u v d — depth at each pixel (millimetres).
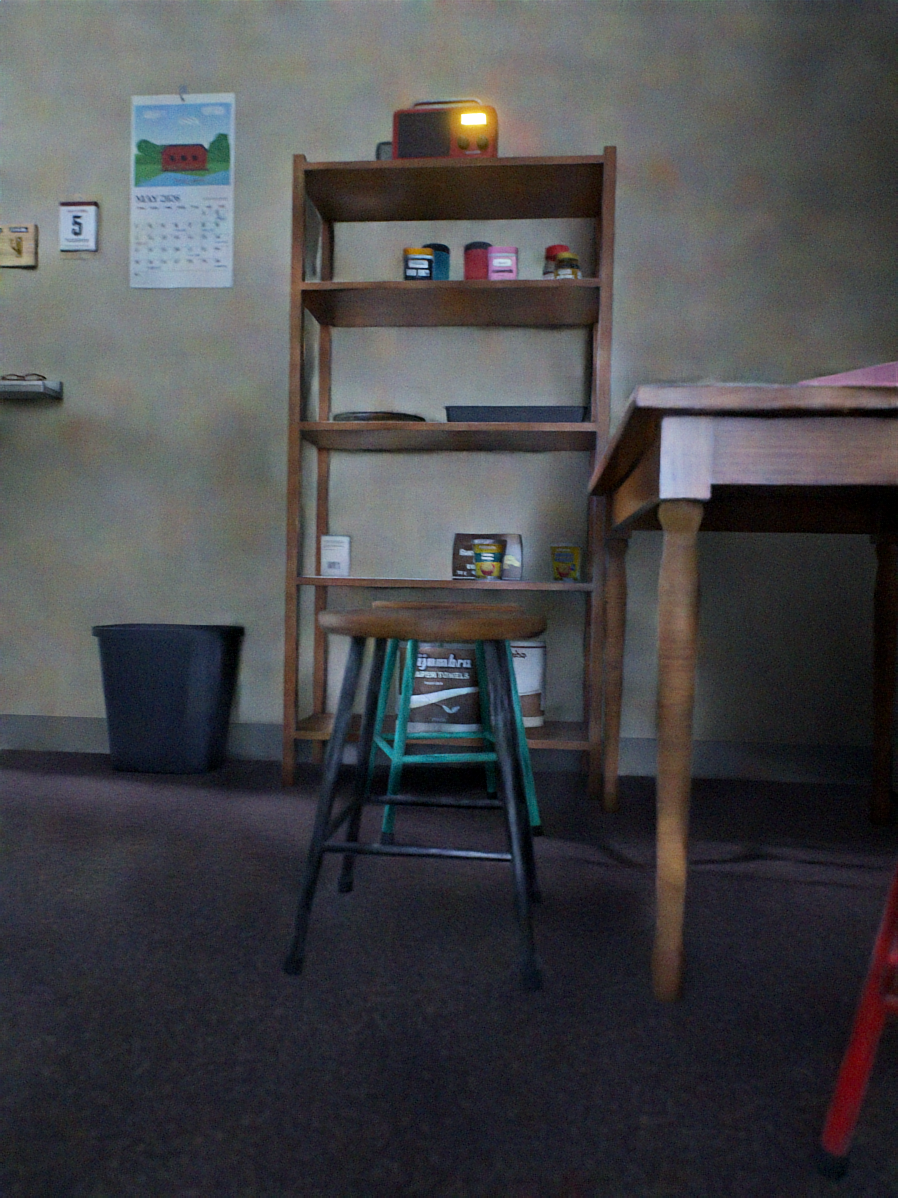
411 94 2457
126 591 2567
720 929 1342
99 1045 972
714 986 1149
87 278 2558
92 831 1785
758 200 2374
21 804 1981
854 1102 772
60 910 1361
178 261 2525
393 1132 830
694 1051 986
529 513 2451
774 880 1573
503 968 1190
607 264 2100
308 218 2492
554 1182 765
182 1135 818
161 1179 758
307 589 2516
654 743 2428
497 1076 928
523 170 2145
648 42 2393
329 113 2480
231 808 1987
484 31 2434
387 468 2486
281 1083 907
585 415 2233
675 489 1071
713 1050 989
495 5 2430
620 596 1993
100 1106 860
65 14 2547
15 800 2015
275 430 2515
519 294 2173
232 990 1109
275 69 2492
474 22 2436
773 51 2362
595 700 2125
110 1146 800
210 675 2292
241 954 1216
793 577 2387
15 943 1235
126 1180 755
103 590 2574
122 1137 813
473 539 2271
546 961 1215
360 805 1439
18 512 2593
